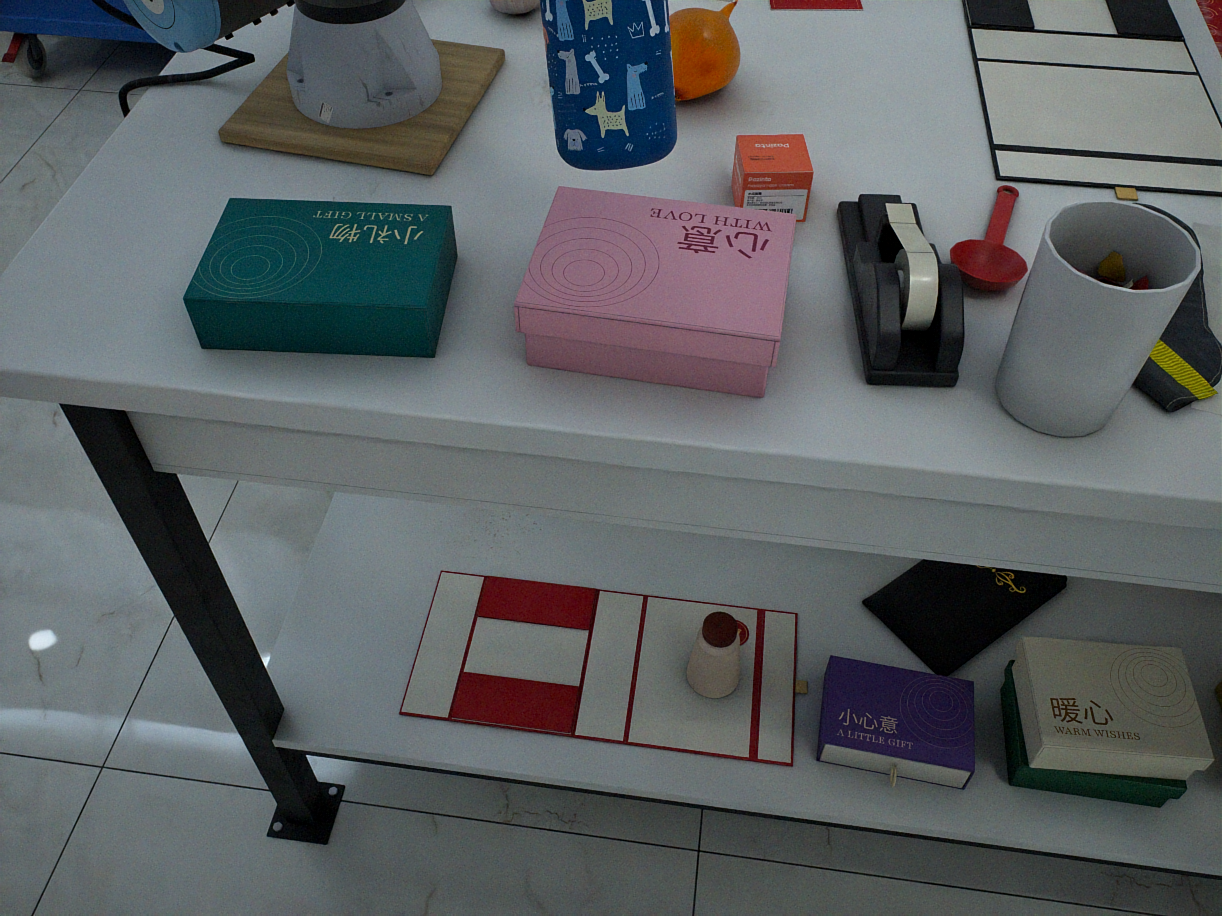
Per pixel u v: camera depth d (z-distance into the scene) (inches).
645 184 34.06
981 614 51.59
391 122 35.33
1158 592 52.95
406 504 56.33
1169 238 24.99
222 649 41.94
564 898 52.79
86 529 67.36
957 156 35.14
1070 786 45.60
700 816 55.51
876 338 27.49
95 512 68.24
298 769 51.32
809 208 33.28
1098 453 26.77
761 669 49.94
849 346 29.25
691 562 53.99
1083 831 45.12
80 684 60.30
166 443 33.53
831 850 54.39
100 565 65.59
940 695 47.23
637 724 48.09
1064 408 26.27
